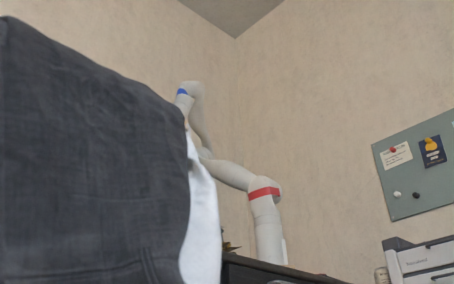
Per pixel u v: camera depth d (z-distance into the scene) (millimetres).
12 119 418
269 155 2401
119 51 2208
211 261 524
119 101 542
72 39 2019
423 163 1708
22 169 402
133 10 2434
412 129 1797
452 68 1776
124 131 529
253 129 2586
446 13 1891
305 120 2292
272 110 2520
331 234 1918
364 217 1828
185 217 507
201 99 1678
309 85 2366
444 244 1167
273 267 1207
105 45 2156
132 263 442
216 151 2408
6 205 378
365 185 1880
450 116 1696
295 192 2162
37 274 378
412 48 1956
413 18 2012
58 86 484
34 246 382
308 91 2355
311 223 2021
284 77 2547
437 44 1868
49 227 401
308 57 2454
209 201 569
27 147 416
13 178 392
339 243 1872
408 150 1775
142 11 2488
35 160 416
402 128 1847
